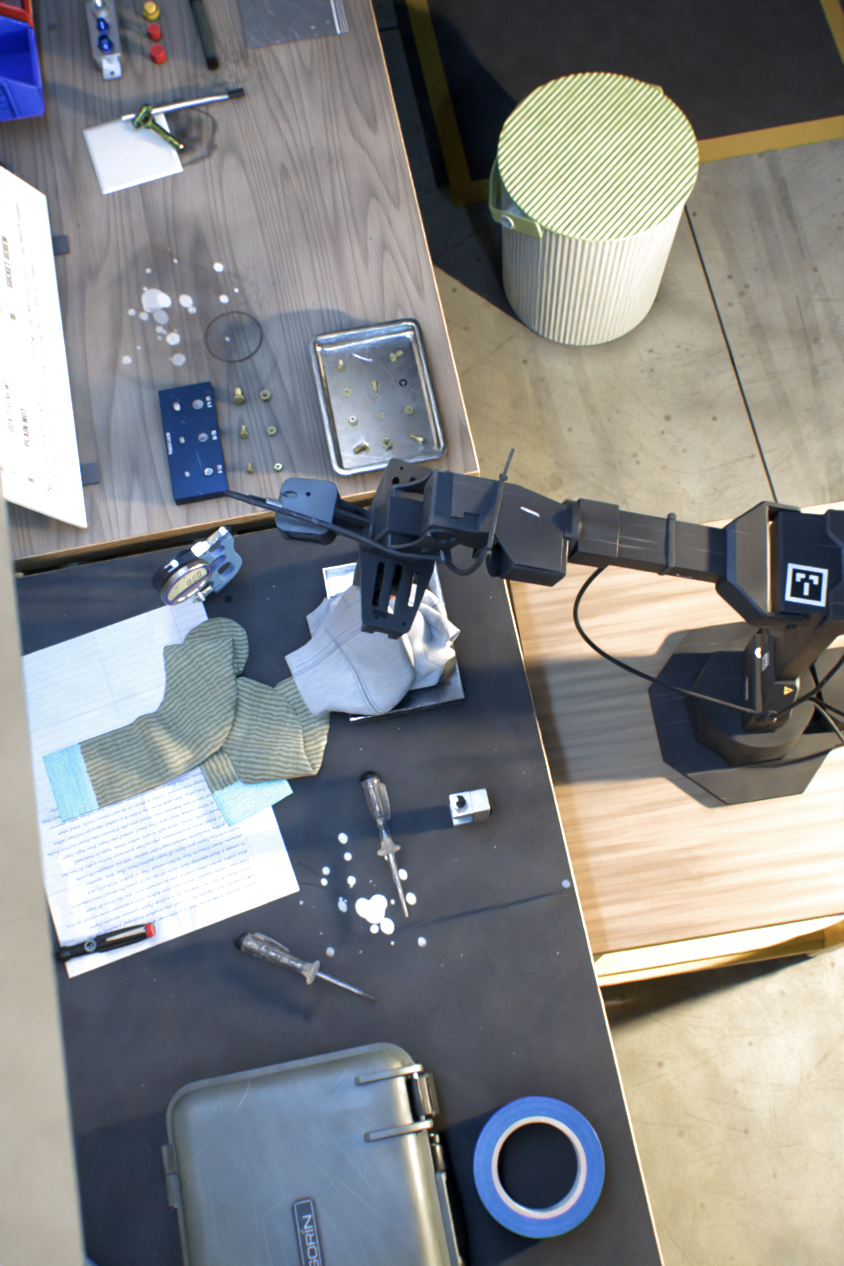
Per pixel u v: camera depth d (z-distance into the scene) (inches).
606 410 98.37
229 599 56.02
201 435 57.83
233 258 61.46
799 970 85.25
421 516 41.74
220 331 60.22
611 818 57.85
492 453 97.34
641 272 92.31
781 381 98.99
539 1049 50.05
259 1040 50.27
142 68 65.03
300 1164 44.60
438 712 54.34
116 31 64.70
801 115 106.29
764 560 42.47
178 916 51.78
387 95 64.35
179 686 54.32
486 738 53.96
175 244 61.74
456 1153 48.91
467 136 106.00
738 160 105.39
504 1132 47.78
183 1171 44.73
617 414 98.25
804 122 106.07
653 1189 81.16
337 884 52.13
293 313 60.48
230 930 51.60
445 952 51.24
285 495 42.35
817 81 107.35
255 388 59.26
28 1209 9.27
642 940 56.16
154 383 59.40
